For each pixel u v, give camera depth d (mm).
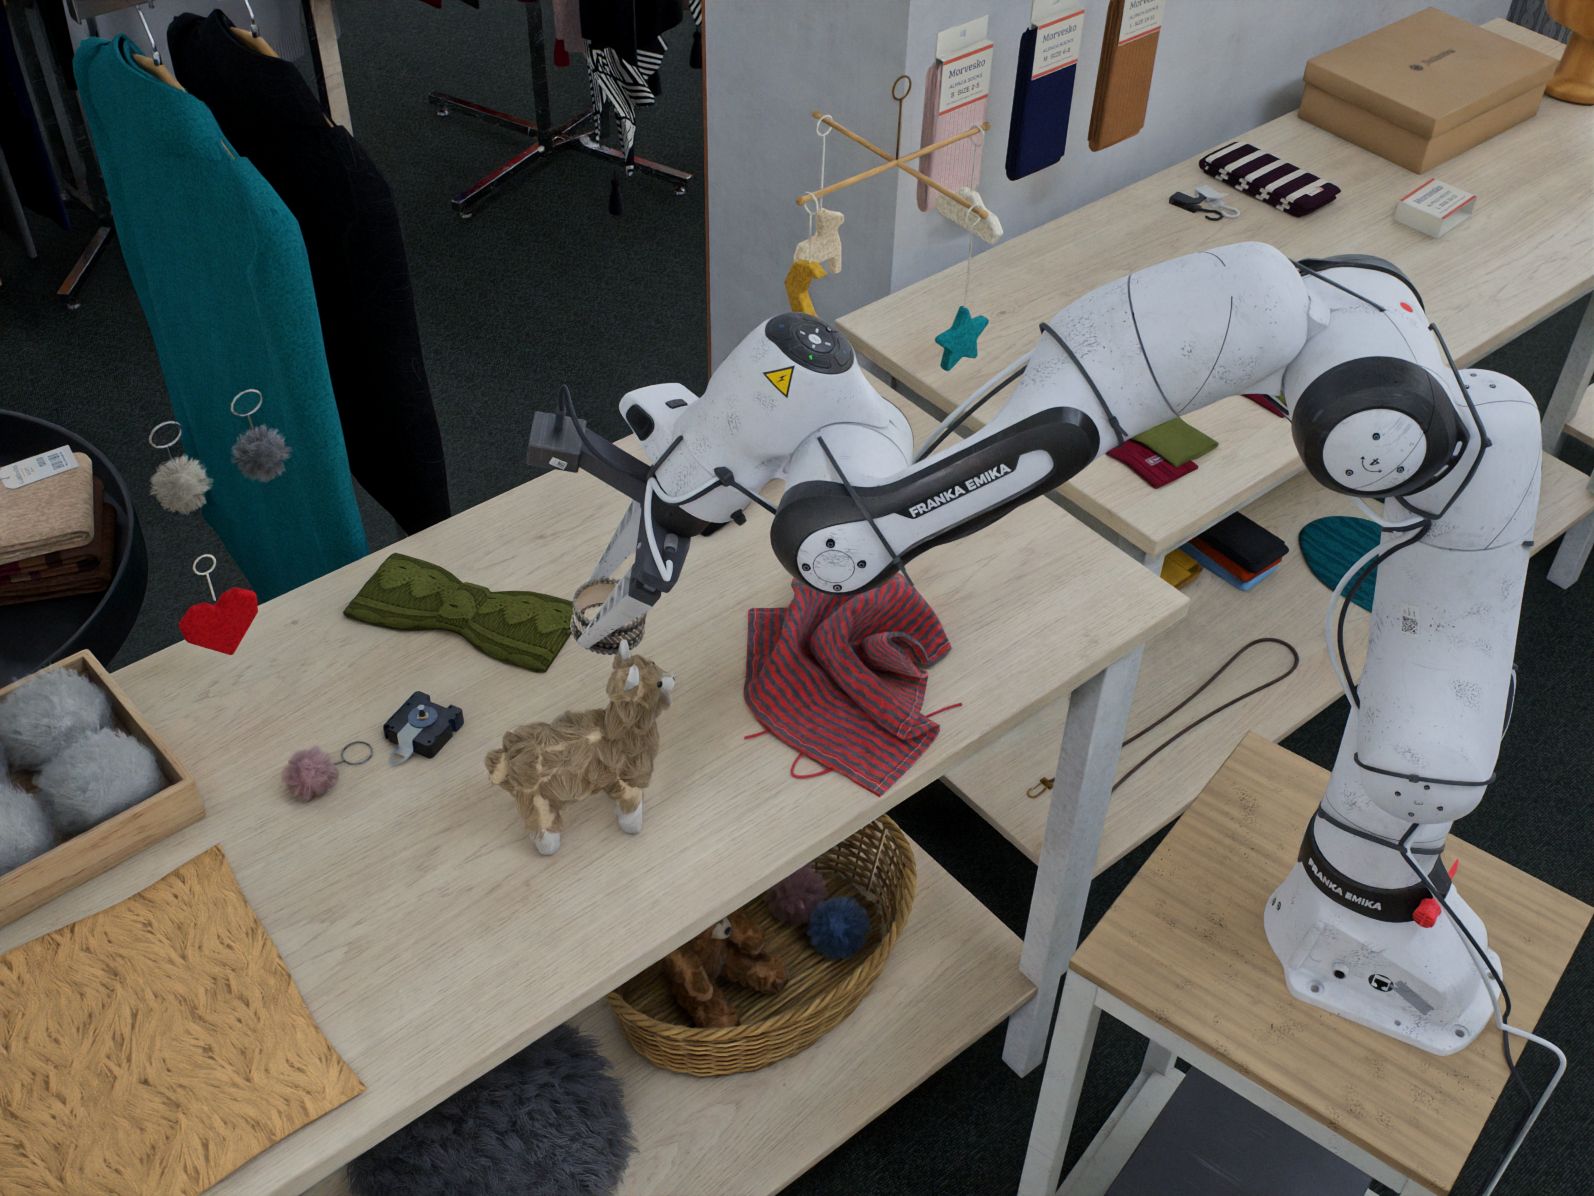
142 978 1414
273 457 1524
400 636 1725
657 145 4333
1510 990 1604
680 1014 2196
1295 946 1591
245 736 1621
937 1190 2268
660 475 1358
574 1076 2043
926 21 2073
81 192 3978
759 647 1719
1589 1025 2480
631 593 1390
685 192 4158
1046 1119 1800
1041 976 2227
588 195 4143
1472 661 1309
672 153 4305
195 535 3196
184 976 1420
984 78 1987
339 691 1667
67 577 2087
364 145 4294
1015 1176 2286
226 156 1622
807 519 1252
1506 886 1694
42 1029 1381
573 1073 2042
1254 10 2513
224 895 1481
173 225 1799
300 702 1655
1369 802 1470
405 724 1613
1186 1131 2062
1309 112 2573
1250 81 2609
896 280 2308
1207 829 1738
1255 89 2630
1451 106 2435
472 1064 1371
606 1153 1990
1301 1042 1557
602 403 3528
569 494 1895
